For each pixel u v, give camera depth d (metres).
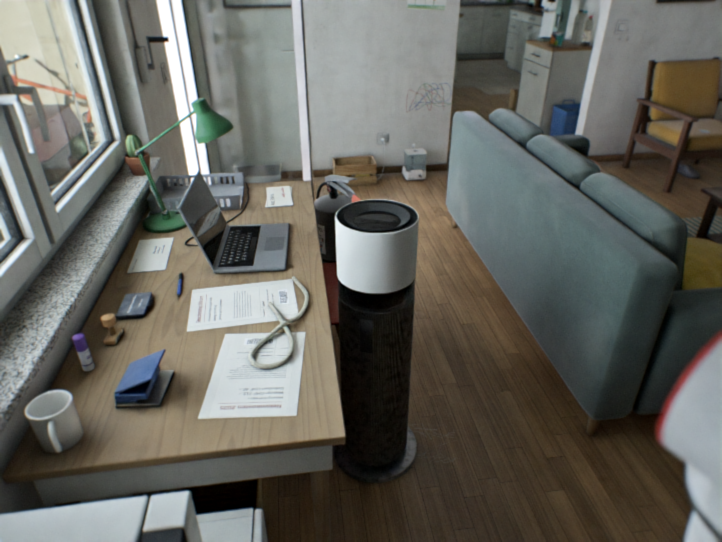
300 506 1.791
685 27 4.318
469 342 2.550
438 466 1.929
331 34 3.975
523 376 2.343
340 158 4.429
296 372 1.263
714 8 4.276
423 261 3.237
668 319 1.750
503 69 8.809
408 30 4.034
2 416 1.003
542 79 4.898
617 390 1.861
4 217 1.357
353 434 1.841
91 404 1.179
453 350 2.498
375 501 1.806
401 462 1.919
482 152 2.816
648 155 4.837
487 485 1.860
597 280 1.809
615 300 1.722
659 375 1.854
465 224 3.187
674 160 4.047
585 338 1.914
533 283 2.308
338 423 1.126
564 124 4.747
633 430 2.078
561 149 2.438
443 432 2.066
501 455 1.972
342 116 4.289
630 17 4.217
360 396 1.726
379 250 1.438
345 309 1.592
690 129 3.915
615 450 1.994
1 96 1.247
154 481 1.126
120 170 2.156
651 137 4.393
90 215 1.778
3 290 1.239
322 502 1.245
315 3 3.858
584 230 1.882
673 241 1.780
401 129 4.410
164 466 1.108
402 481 1.874
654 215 1.818
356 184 4.330
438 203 4.008
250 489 1.699
